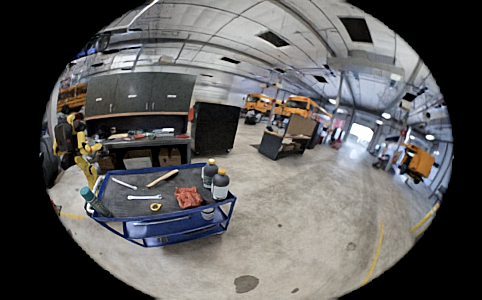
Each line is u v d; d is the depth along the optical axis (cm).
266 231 101.2
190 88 145.4
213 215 68.5
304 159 373.4
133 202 35.0
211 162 56.9
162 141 123.8
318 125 471.8
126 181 45.8
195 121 230.6
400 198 120.9
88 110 50.5
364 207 131.5
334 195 181.2
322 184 222.9
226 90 1443.1
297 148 415.5
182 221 59.0
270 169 264.6
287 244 80.6
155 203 40.4
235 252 67.6
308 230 100.7
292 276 31.9
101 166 88.4
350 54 250.6
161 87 118.2
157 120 162.3
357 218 106.4
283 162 318.3
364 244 44.9
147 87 104.7
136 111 112.8
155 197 44.6
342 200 163.4
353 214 118.9
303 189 198.6
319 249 65.4
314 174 269.5
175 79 123.3
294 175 251.5
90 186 42.3
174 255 45.6
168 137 136.3
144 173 60.0
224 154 304.3
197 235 69.7
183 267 34.2
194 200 49.7
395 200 121.7
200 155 271.6
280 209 142.1
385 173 366.4
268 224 112.8
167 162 158.7
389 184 229.5
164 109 139.6
